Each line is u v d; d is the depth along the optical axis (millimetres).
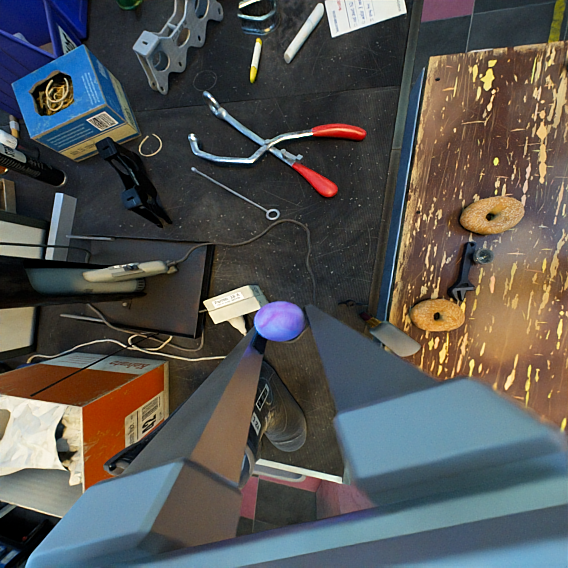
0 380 320
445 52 959
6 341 421
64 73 339
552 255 280
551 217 278
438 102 296
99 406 277
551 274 281
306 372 361
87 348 448
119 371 358
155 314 393
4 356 421
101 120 353
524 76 276
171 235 397
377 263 331
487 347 299
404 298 317
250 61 353
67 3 376
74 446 308
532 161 279
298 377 364
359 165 329
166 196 395
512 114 281
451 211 299
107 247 406
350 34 322
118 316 409
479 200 278
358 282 337
